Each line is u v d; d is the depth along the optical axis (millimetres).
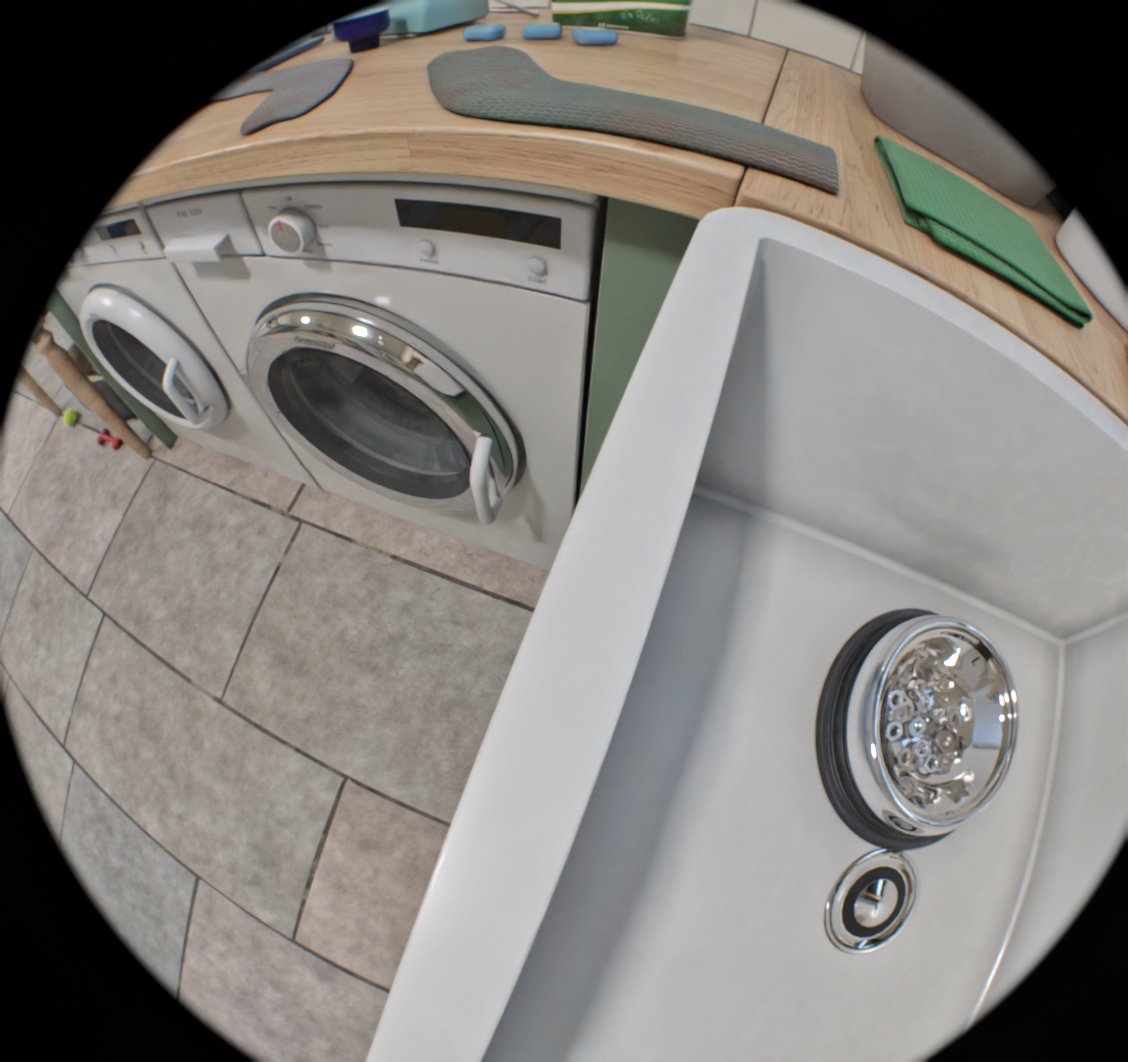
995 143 245
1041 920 248
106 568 1023
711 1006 270
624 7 330
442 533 1093
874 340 228
